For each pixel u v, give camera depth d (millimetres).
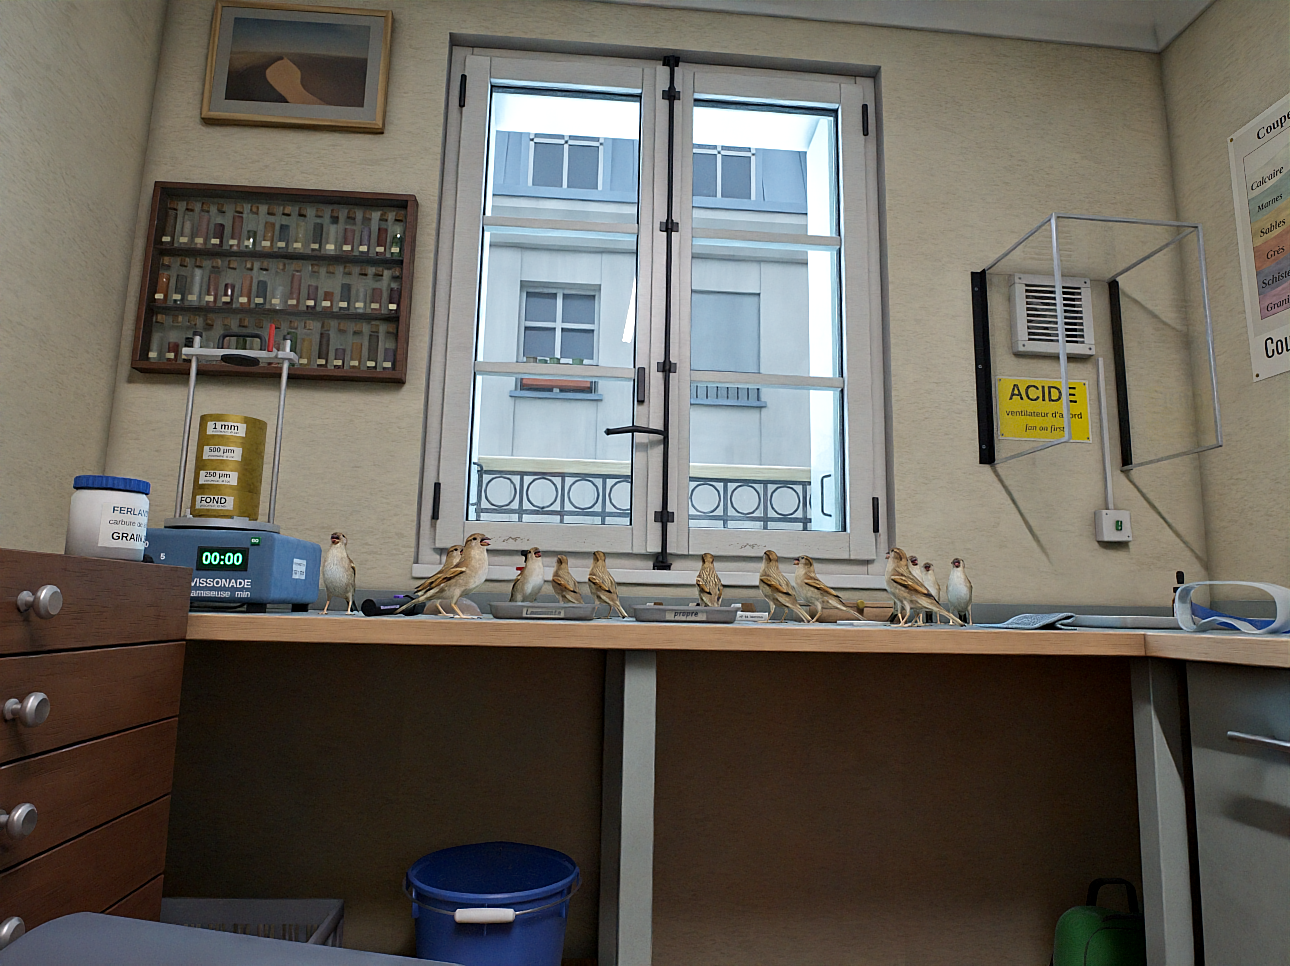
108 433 1701
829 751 1731
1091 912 1454
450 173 1905
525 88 1959
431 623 1065
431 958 1249
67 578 769
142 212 1782
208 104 1809
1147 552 1862
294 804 1624
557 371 1851
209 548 1182
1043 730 1778
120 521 936
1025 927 1710
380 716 1664
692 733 1713
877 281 1955
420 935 1273
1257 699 997
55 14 1466
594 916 1641
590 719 1699
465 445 1788
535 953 1255
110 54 1646
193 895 1582
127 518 943
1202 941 1737
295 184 1822
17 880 705
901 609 1430
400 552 1718
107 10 1627
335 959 560
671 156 1904
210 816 1607
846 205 1955
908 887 1702
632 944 1050
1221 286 1854
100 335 1658
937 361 1889
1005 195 1971
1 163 1347
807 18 1995
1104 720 1793
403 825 1636
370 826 1630
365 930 1600
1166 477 1894
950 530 1829
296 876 1604
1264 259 1730
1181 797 1141
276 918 1427
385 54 1862
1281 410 1682
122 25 1684
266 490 1714
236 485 1282
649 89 1958
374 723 1661
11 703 689
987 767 1755
